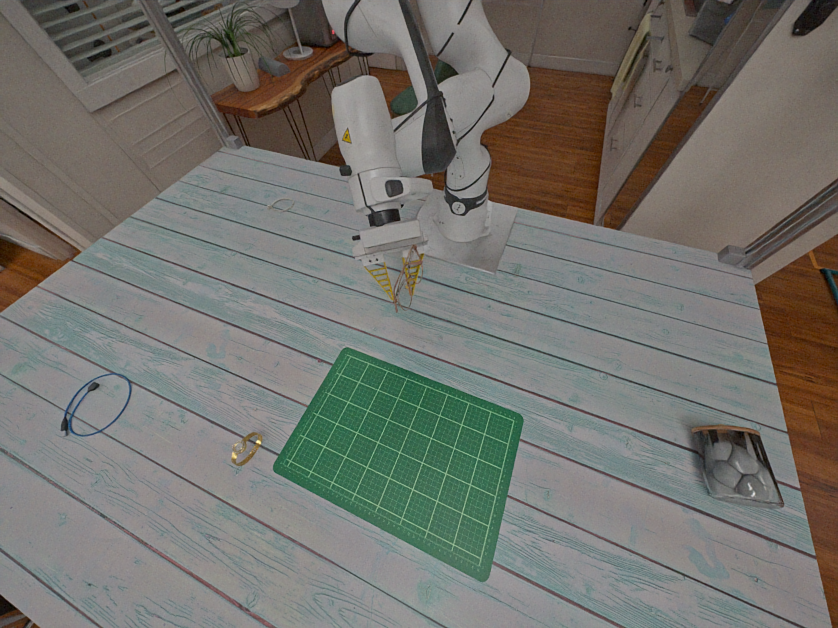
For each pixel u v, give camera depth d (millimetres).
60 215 1210
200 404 640
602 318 726
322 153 2572
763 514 512
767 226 1189
